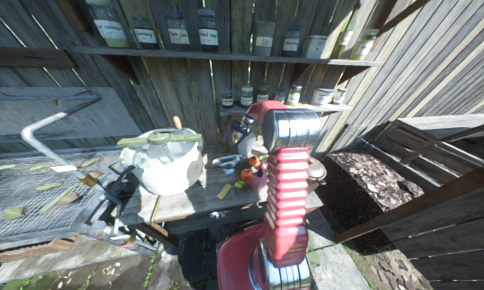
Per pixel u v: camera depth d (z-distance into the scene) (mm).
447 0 764
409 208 694
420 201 652
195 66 740
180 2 570
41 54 574
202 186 774
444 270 603
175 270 1011
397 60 961
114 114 819
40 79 648
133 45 632
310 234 1257
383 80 1057
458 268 565
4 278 803
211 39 560
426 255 655
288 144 244
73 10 496
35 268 844
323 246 1186
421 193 999
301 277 300
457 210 555
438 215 607
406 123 1270
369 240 1090
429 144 1141
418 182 1234
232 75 810
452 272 581
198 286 949
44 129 798
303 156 256
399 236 753
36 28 540
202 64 740
